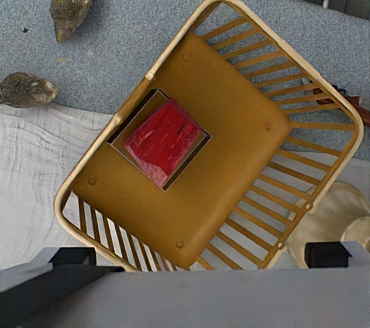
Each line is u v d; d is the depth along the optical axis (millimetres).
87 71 398
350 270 111
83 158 322
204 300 98
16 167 393
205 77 418
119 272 115
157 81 408
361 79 461
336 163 374
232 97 427
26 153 394
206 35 394
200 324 89
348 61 454
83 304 98
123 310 95
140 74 409
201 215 433
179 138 334
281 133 438
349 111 371
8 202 396
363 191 478
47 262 150
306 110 404
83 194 401
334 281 105
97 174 405
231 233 450
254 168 436
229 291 102
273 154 433
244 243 455
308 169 459
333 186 459
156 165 332
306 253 161
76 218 412
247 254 385
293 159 411
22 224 401
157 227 424
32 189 399
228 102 426
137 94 329
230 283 105
